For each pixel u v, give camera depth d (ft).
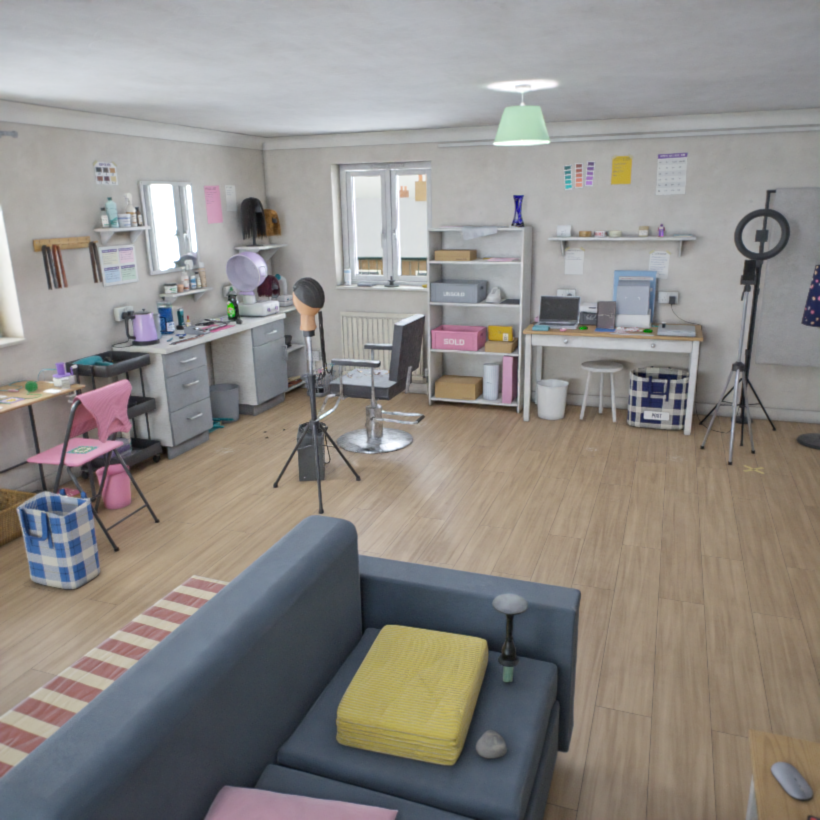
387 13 7.427
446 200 19.870
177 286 17.742
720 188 17.504
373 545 12.156
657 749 7.552
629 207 18.323
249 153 20.679
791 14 7.775
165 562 11.706
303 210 21.412
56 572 10.844
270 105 14.189
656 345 17.177
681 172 17.694
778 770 5.401
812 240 16.697
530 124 12.108
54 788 3.834
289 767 5.699
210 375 19.768
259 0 6.868
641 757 7.448
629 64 10.521
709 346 18.589
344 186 21.353
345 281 21.756
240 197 20.433
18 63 9.636
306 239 21.640
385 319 21.137
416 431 18.139
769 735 5.828
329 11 7.308
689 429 17.437
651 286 18.306
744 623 9.747
